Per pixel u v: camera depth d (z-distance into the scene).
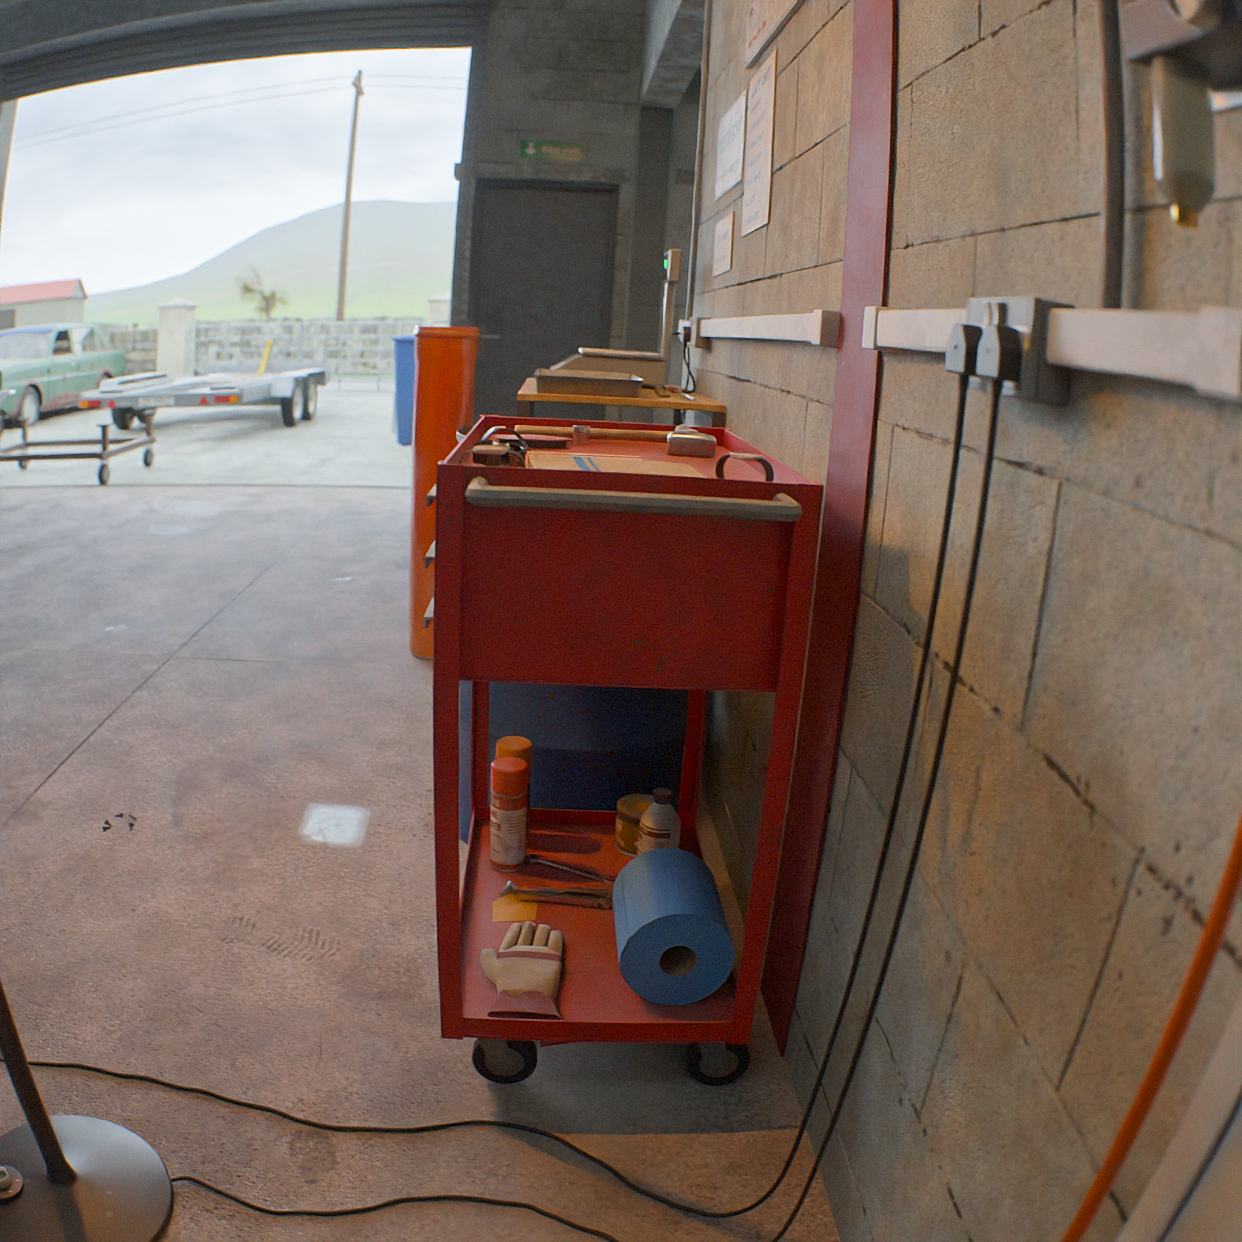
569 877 1.849
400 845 2.184
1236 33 0.378
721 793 2.303
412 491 3.291
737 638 1.265
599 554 1.223
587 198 6.175
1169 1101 0.542
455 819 1.276
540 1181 1.270
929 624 0.923
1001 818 0.873
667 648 1.263
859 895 1.272
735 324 2.158
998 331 0.759
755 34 1.997
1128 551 0.675
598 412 6.572
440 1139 1.333
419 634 3.395
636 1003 1.491
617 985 1.533
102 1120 1.213
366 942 1.811
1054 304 0.734
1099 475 0.716
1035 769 0.812
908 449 1.163
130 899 1.829
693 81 5.691
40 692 2.822
